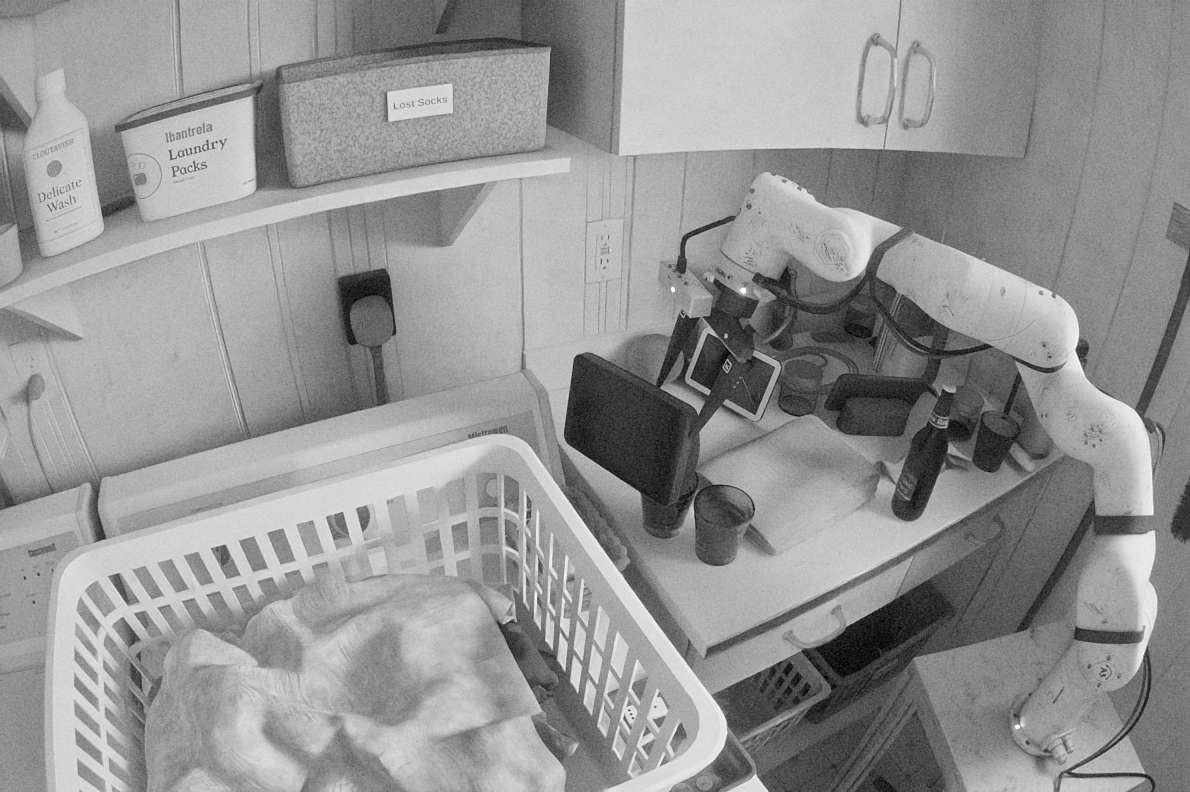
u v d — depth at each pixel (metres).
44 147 0.496
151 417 0.953
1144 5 0.722
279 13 0.736
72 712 0.434
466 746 0.547
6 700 0.605
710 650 0.855
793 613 0.910
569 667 0.716
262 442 0.877
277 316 0.986
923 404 1.314
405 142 0.701
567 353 1.269
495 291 1.149
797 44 0.776
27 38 0.513
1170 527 0.912
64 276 0.540
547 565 0.717
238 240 0.891
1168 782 0.940
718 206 1.258
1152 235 0.902
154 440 0.975
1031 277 1.196
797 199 0.693
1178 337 0.901
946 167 1.316
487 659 0.602
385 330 1.016
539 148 0.778
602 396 0.914
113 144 0.709
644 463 0.886
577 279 1.210
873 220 0.758
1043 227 1.133
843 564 0.962
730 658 0.958
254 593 0.683
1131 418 0.590
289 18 0.748
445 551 0.784
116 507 0.753
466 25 0.875
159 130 0.569
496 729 0.576
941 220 1.377
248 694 0.512
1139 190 0.899
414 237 1.029
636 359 1.277
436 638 0.595
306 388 1.076
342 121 0.654
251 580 0.674
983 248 1.292
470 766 0.530
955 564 1.531
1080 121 0.968
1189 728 0.906
